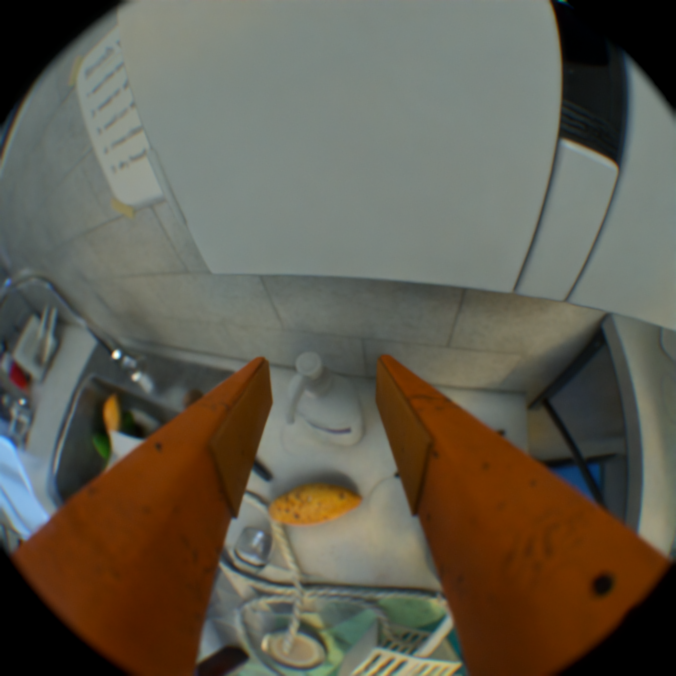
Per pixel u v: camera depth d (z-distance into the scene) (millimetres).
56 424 404
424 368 355
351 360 377
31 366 447
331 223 80
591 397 326
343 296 276
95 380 497
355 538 277
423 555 251
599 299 71
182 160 66
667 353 135
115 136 138
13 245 306
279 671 138
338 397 253
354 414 270
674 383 118
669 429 98
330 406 251
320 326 327
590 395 322
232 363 453
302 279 267
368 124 53
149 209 216
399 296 259
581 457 213
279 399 404
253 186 73
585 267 66
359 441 351
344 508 273
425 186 63
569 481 541
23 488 352
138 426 577
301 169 66
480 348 294
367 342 333
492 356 301
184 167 68
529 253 71
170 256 273
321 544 276
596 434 458
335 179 67
